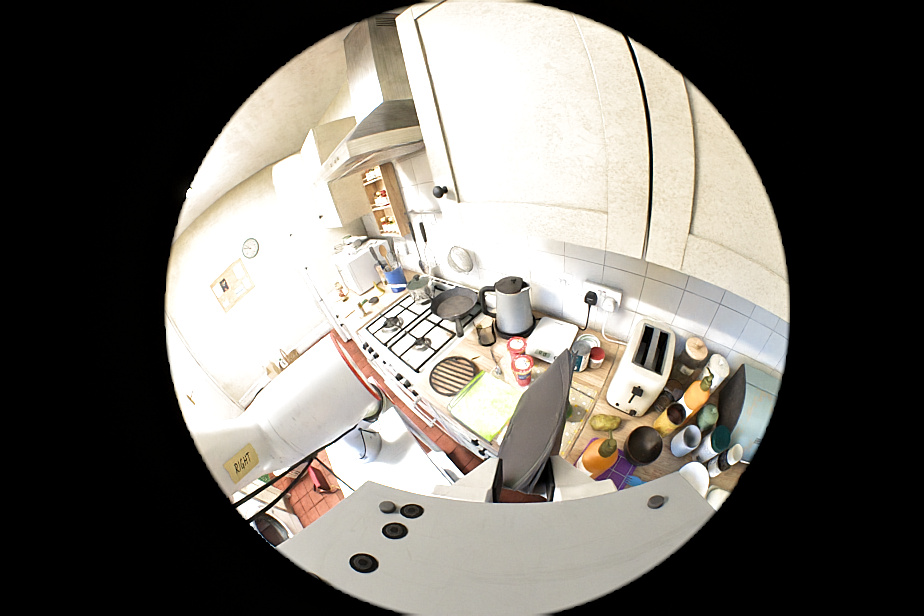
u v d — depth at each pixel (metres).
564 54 0.165
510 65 0.227
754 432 0.197
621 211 0.298
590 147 0.269
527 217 0.432
